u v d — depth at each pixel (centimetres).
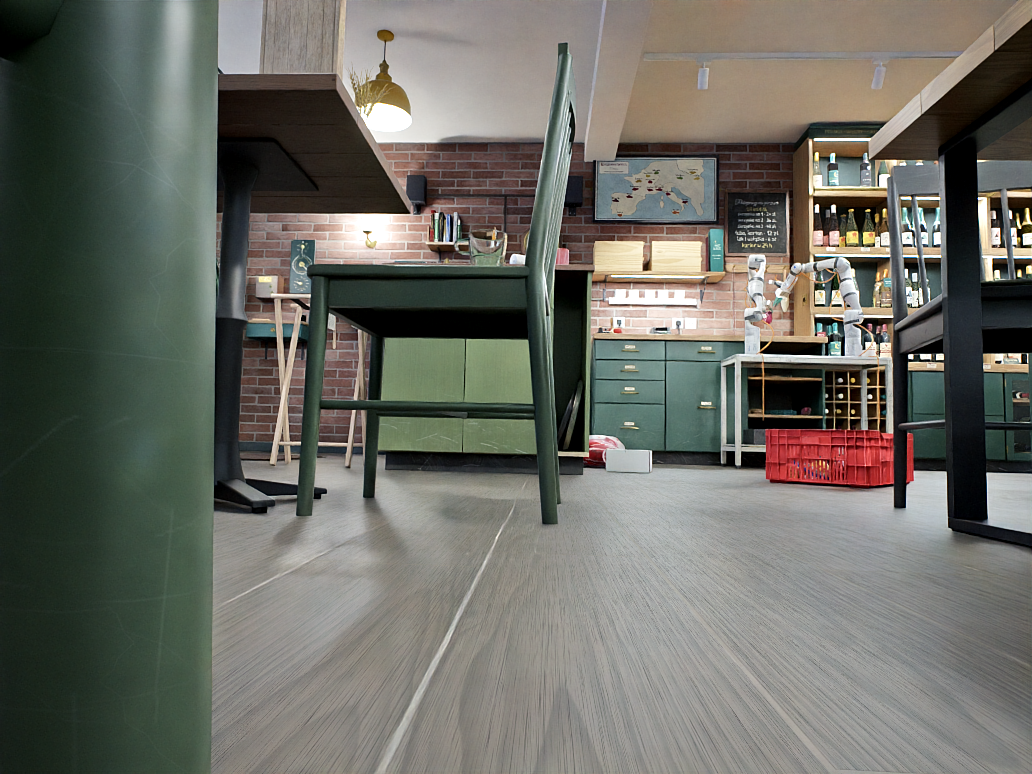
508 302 120.6
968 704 38.6
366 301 123.0
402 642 47.5
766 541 102.4
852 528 121.7
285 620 52.4
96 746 8.7
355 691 38.2
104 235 8.7
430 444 286.4
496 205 546.1
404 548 87.6
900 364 166.7
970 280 123.9
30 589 8.5
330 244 550.7
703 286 531.5
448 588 65.0
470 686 39.4
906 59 418.8
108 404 8.7
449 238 528.2
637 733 33.6
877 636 52.1
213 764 29.4
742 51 414.7
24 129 8.4
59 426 8.5
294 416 540.8
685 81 450.6
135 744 9.0
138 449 8.9
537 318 119.2
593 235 539.8
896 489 167.6
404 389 288.8
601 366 470.1
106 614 8.8
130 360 8.9
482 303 121.0
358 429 537.2
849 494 210.5
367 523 111.7
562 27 395.1
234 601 57.9
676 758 31.1
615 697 38.3
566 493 186.0
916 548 99.0
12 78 8.4
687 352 467.7
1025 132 121.2
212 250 10.2
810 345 476.3
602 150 523.5
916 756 31.9
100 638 8.7
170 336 9.3
